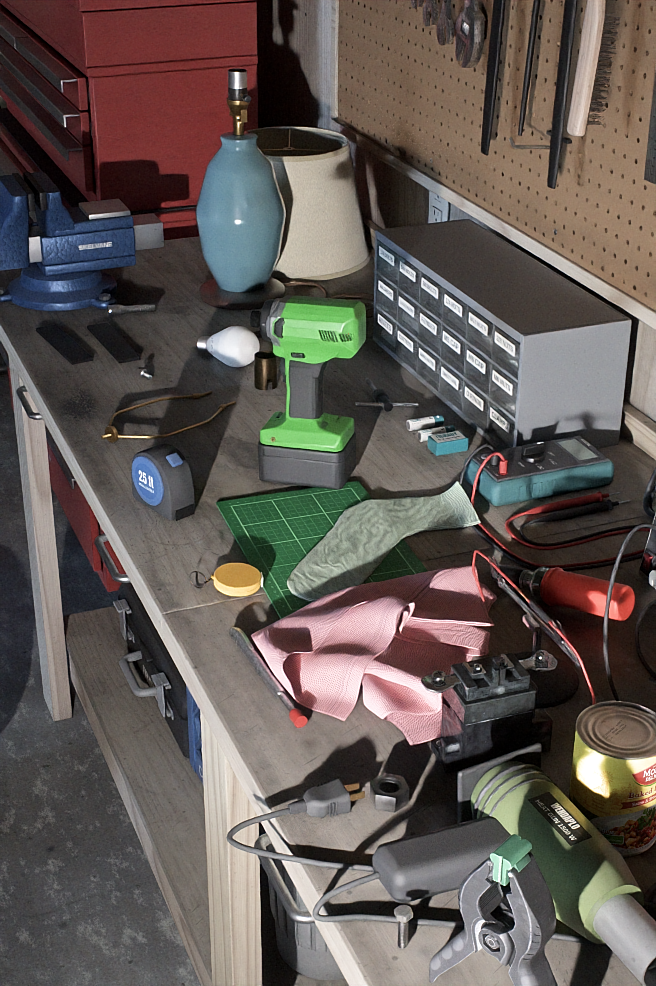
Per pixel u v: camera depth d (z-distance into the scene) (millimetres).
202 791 2392
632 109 1762
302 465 1764
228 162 2240
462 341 2000
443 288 1952
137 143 2659
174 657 1513
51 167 2982
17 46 2917
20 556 3417
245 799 1625
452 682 1278
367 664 1397
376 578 1589
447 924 1131
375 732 1352
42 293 2323
